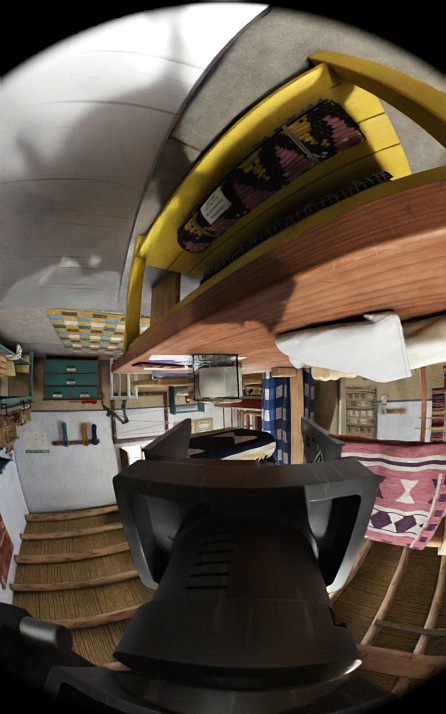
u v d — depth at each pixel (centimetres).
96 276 13.5
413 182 6.1
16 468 219.7
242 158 28.2
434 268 6.5
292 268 10.4
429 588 60.8
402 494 36.1
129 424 371.9
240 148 25.5
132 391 371.2
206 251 64.2
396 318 12.8
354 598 101.1
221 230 43.1
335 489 5.8
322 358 20.9
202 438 65.6
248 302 13.7
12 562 89.4
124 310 136.7
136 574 156.0
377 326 13.7
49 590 85.1
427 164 18.2
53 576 111.3
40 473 249.9
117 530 248.2
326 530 7.0
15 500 177.7
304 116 14.3
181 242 48.5
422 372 180.0
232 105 18.8
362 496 5.7
